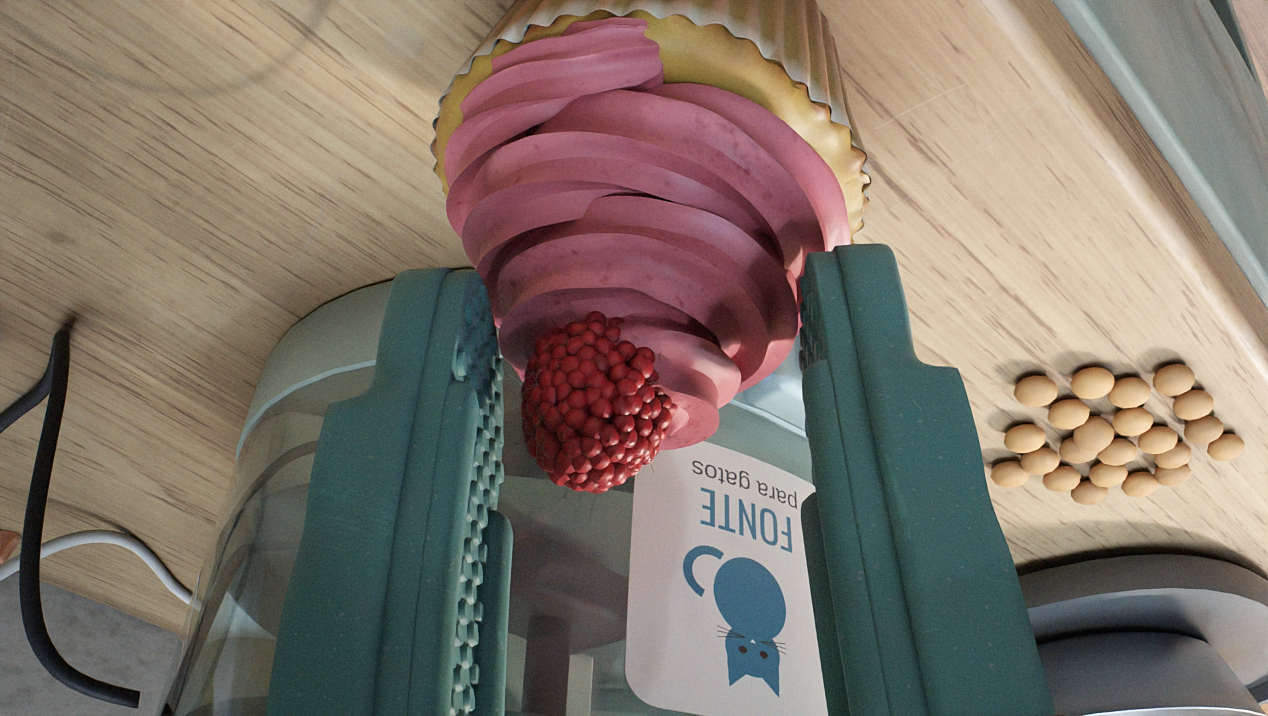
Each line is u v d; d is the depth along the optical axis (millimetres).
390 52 174
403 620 95
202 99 176
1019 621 102
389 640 93
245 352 242
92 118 176
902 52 183
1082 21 215
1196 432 280
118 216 199
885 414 119
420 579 99
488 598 124
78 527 321
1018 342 252
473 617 120
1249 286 273
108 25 159
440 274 130
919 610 101
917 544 107
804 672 202
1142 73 235
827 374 124
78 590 370
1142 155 219
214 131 183
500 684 118
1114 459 287
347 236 211
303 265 217
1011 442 279
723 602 197
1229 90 354
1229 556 357
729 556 204
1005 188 211
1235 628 389
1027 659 99
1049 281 235
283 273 219
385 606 96
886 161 204
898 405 120
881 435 117
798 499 225
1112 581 336
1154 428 282
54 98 171
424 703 90
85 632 376
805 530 138
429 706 90
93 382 249
